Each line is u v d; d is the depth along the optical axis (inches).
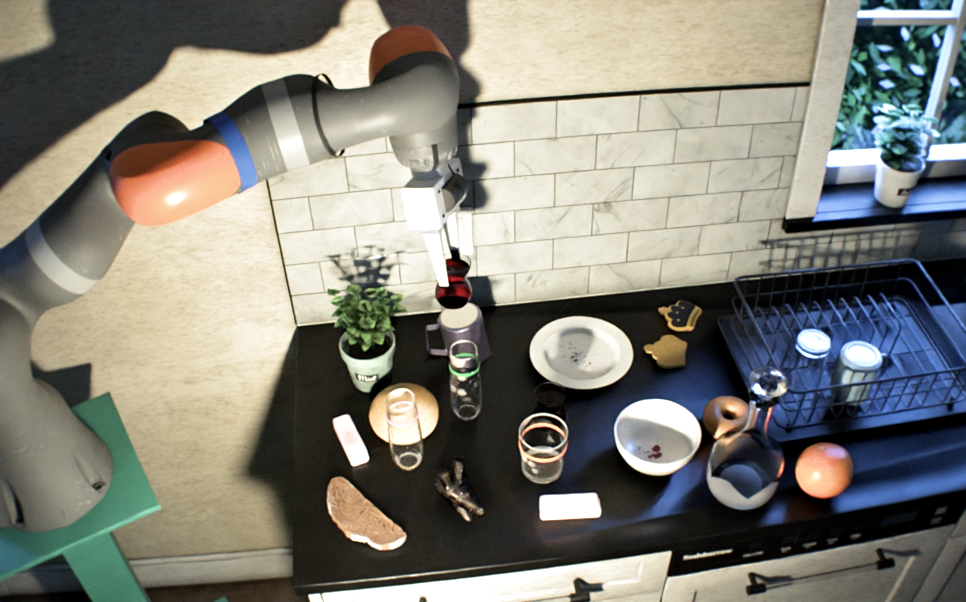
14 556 57.93
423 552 58.31
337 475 63.15
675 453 63.37
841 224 74.07
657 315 74.73
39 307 53.97
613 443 64.79
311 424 66.72
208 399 79.52
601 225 72.16
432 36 52.42
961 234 77.84
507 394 68.60
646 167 69.06
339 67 60.85
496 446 64.87
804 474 59.00
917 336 71.78
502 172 67.77
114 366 75.60
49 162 62.15
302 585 56.49
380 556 58.11
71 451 59.44
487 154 66.58
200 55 58.77
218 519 90.82
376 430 64.88
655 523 59.52
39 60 57.02
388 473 63.23
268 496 89.27
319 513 60.72
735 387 68.48
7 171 62.04
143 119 50.56
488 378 69.88
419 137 53.07
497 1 59.20
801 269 78.03
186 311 72.77
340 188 66.84
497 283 74.69
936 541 66.27
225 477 86.65
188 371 77.05
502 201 69.48
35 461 57.19
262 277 71.57
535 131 65.82
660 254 74.87
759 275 70.40
